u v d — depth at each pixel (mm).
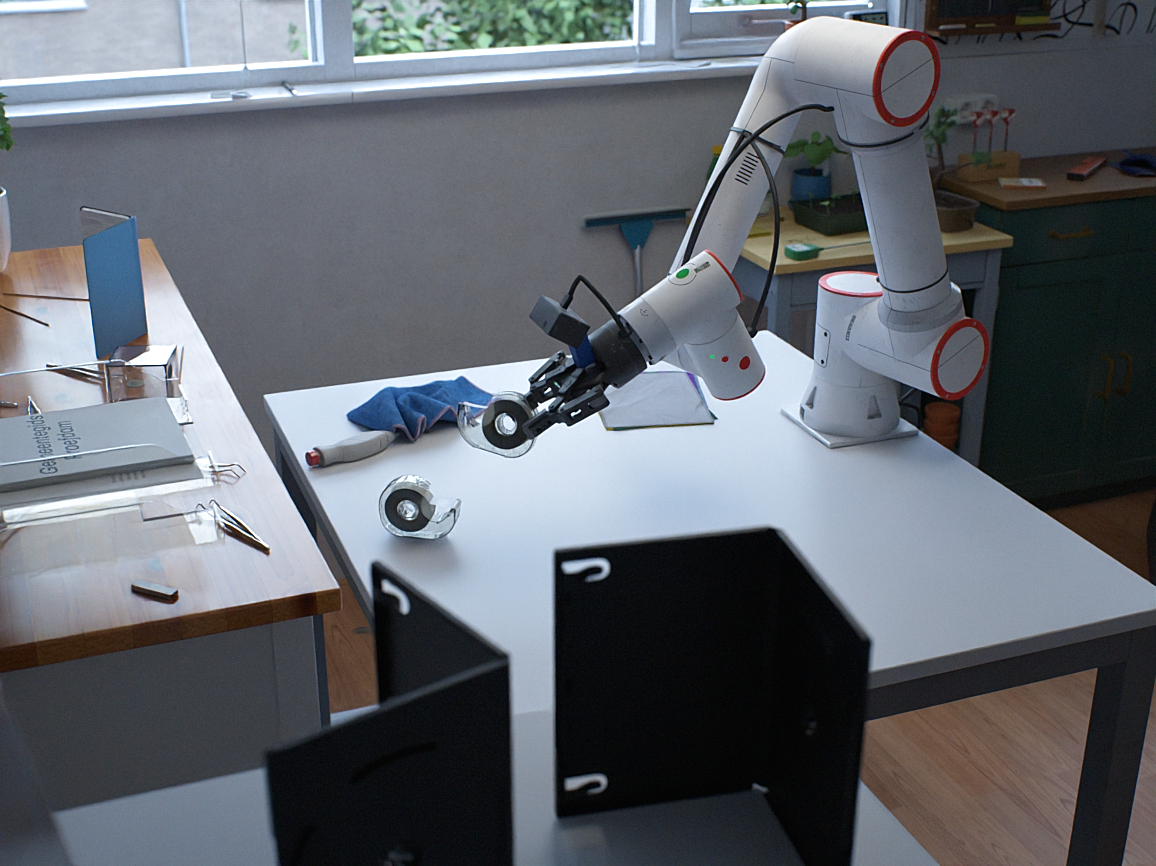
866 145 1913
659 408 2358
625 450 2219
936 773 2907
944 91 3754
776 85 1977
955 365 2099
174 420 1625
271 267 3276
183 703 1620
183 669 1606
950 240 3401
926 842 2715
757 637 959
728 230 1995
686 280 1870
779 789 972
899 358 2113
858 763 838
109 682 1579
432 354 3492
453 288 3453
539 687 1632
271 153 3188
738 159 1991
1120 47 3914
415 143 3297
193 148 3124
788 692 939
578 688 942
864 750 2978
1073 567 1886
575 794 963
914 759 2950
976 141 3843
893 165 1935
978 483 2115
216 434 1955
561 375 1892
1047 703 3131
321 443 2241
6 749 547
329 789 737
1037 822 2767
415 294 3423
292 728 1673
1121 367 3823
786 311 3290
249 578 1598
